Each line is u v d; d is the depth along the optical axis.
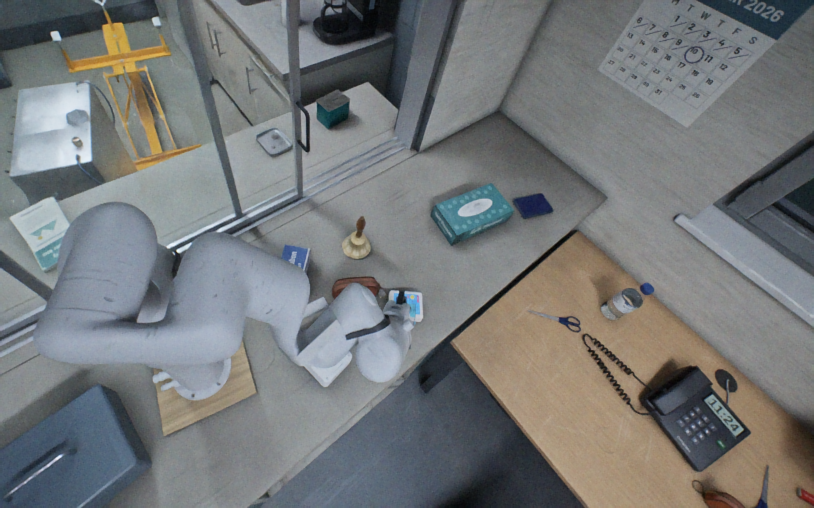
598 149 1.352
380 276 1.106
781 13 0.875
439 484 1.608
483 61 1.255
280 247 1.121
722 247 1.163
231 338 0.419
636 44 1.126
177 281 0.437
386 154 1.392
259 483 0.797
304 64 1.713
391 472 1.612
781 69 0.913
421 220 1.239
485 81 1.364
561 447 1.092
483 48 1.198
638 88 1.171
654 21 1.068
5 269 0.743
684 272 1.298
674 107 1.118
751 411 1.217
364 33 1.861
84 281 0.400
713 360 1.303
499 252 1.203
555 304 1.354
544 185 1.397
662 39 1.071
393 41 1.954
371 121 1.485
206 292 0.420
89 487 0.695
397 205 1.263
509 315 1.309
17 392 0.838
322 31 1.810
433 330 1.032
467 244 1.206
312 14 1.965
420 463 1.644
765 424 1.199
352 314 0.619
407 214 1.246
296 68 0.853
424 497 1.576
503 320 1.295
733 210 1.225
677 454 1.118
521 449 1.721
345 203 1.242
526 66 1.435
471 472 1.647
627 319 1.354
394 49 1.991
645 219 1.326
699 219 1.219
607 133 1.303
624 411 1.170
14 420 0.809
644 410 1.179
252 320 0.989
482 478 1.639
